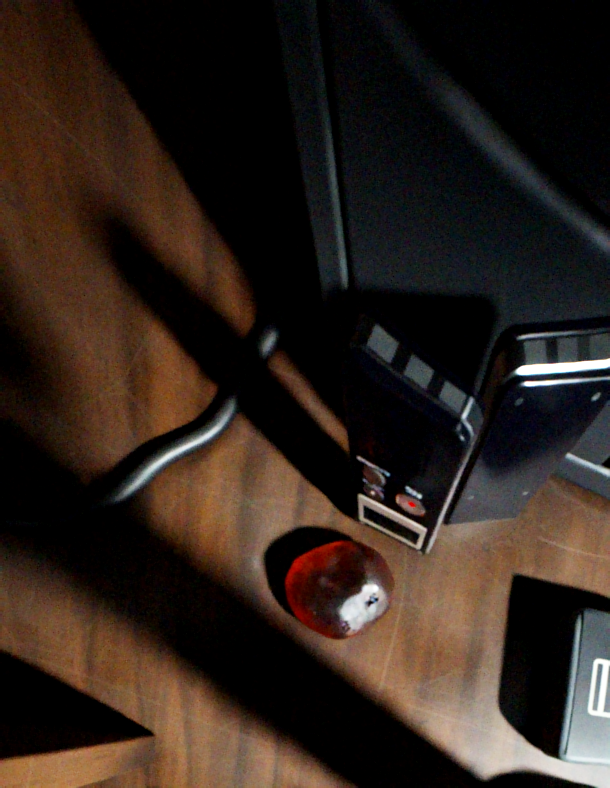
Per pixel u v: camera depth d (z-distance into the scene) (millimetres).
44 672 154
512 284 111
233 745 176
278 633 173
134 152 144
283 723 179
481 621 193
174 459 149
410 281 116
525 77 87
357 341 82
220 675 170
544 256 105
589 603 204
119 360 147
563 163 93
